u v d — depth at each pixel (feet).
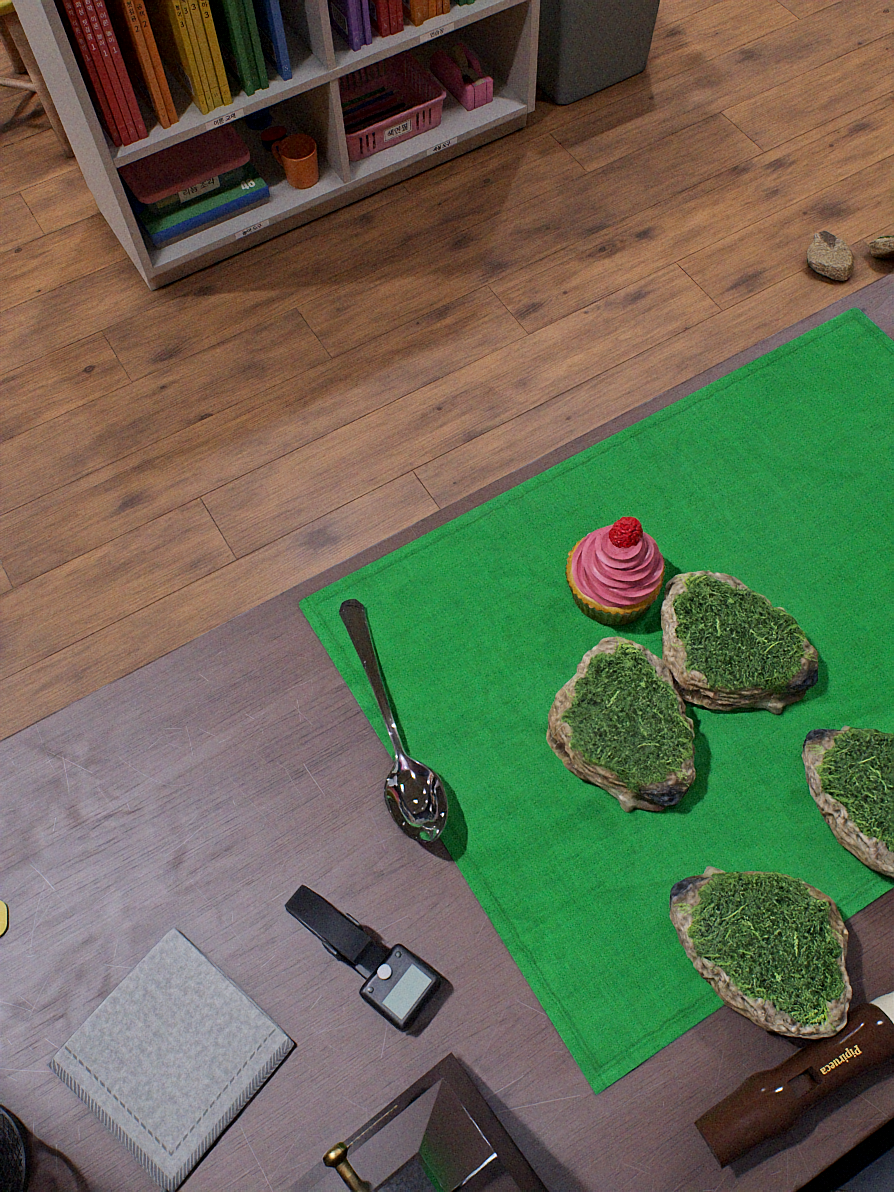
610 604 2.233
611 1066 1.916
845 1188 1.879
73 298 6.632
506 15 6.722
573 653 2.302
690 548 2.417
